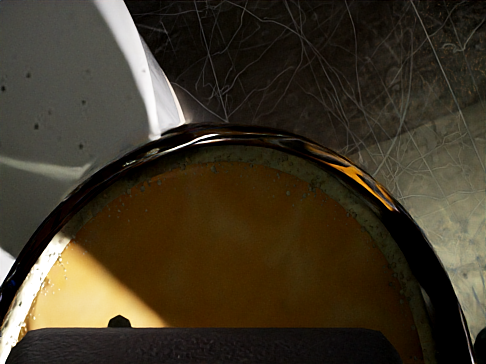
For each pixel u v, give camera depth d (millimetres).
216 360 71
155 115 270
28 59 265
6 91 262
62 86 265
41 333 75
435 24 372
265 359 71
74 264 139
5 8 268
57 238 137
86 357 72
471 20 371
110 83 267
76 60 267
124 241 140
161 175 140
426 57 371
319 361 71
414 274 145
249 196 142
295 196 143
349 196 143
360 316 146
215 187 141
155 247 140
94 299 140
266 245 143
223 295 143
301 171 142
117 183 137
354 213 144
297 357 71
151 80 272
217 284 142
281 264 144
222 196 141
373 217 143
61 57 266
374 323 147
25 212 261
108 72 267
